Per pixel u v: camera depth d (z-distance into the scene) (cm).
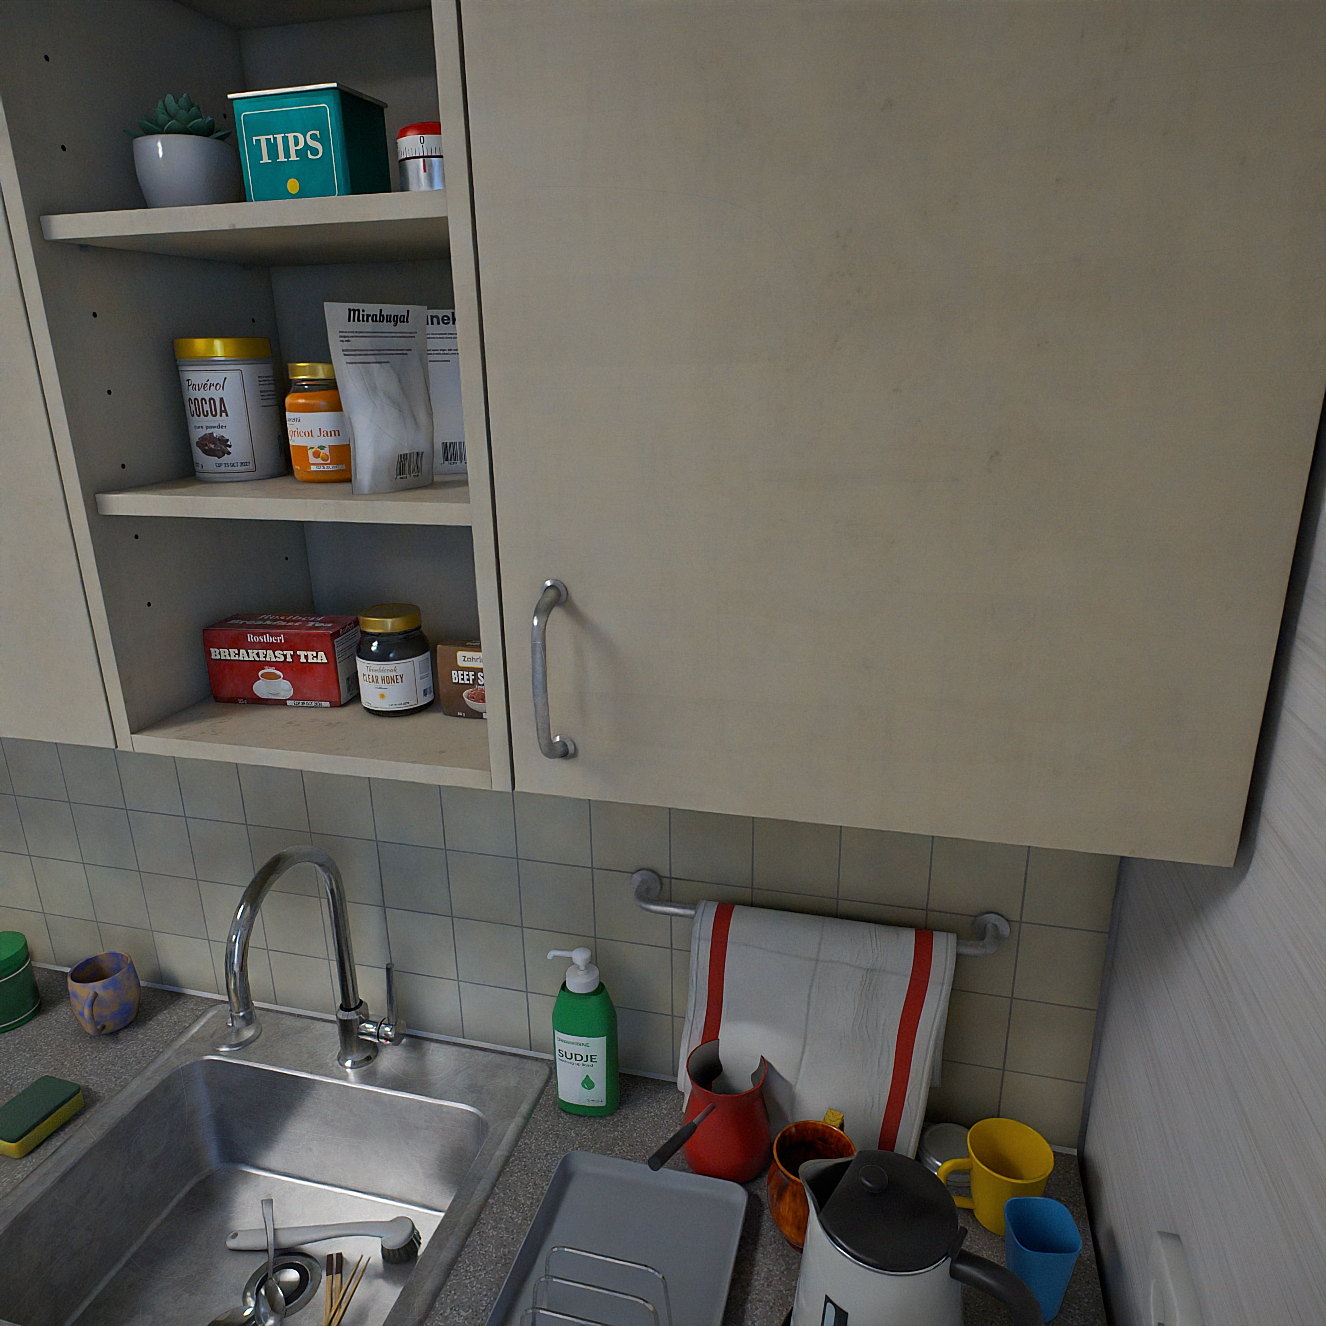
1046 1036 109.4
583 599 72.8
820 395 63.8
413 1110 123.7
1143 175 55.4
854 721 70.1
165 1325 112.4
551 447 69.8
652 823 114.5
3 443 82.6
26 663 89.6
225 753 86.6
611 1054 117.1
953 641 66.4
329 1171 130.2
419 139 73.9
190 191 80.6
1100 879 102.1
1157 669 63.5
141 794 134.7
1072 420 60.3
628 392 67.1
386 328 80.0
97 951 147.1
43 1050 132.8
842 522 66.0
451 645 89.5
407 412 80.8
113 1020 135.0
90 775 136.2
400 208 68.6
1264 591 60.4
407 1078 126.1
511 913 124.1
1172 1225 78.4
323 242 81.9
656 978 121.2
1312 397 56.6
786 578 68.2
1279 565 59.7
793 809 73.5
